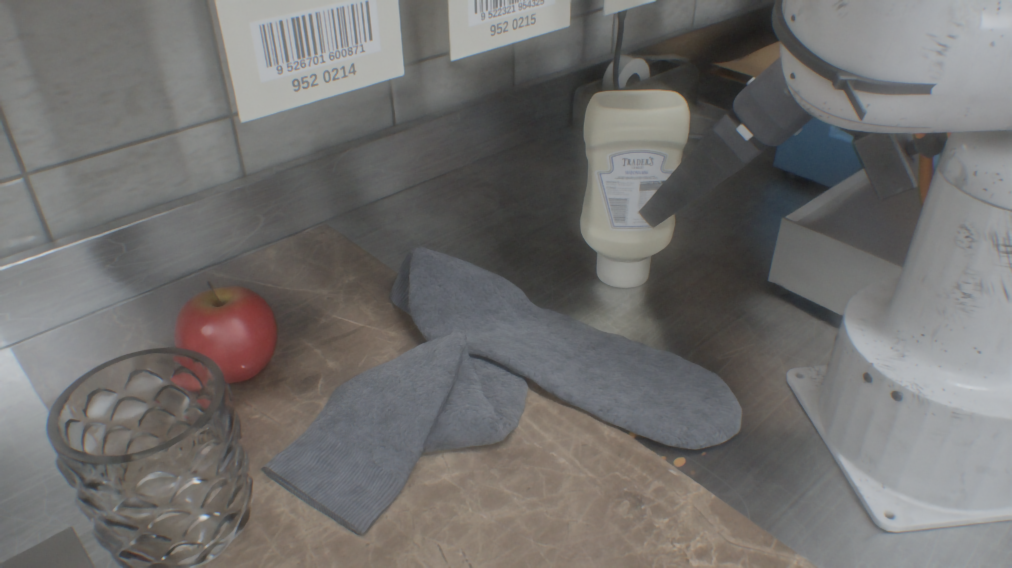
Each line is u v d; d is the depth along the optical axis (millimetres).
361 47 329
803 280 581
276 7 297
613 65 816
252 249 661
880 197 480
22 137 522
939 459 410
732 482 450
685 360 525
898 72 301
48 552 325
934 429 403
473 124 769
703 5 970
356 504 428
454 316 553
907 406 407
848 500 439
